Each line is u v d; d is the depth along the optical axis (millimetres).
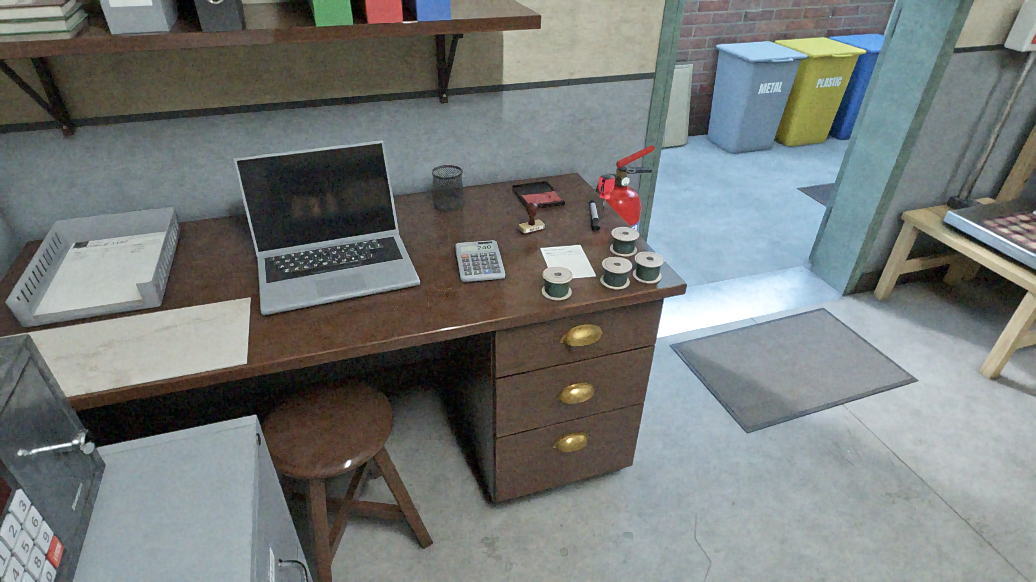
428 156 1668
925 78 2085
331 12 1149
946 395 2113
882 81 2245
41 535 721
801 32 3983
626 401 1562
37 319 1200
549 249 1455
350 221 1430
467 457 1862
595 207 1611
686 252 2887
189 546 841
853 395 2100
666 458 1869
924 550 1626
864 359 2257
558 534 1650
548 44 1599
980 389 2140
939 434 1965
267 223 1367
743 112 3742
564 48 1618
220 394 1892
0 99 1295
